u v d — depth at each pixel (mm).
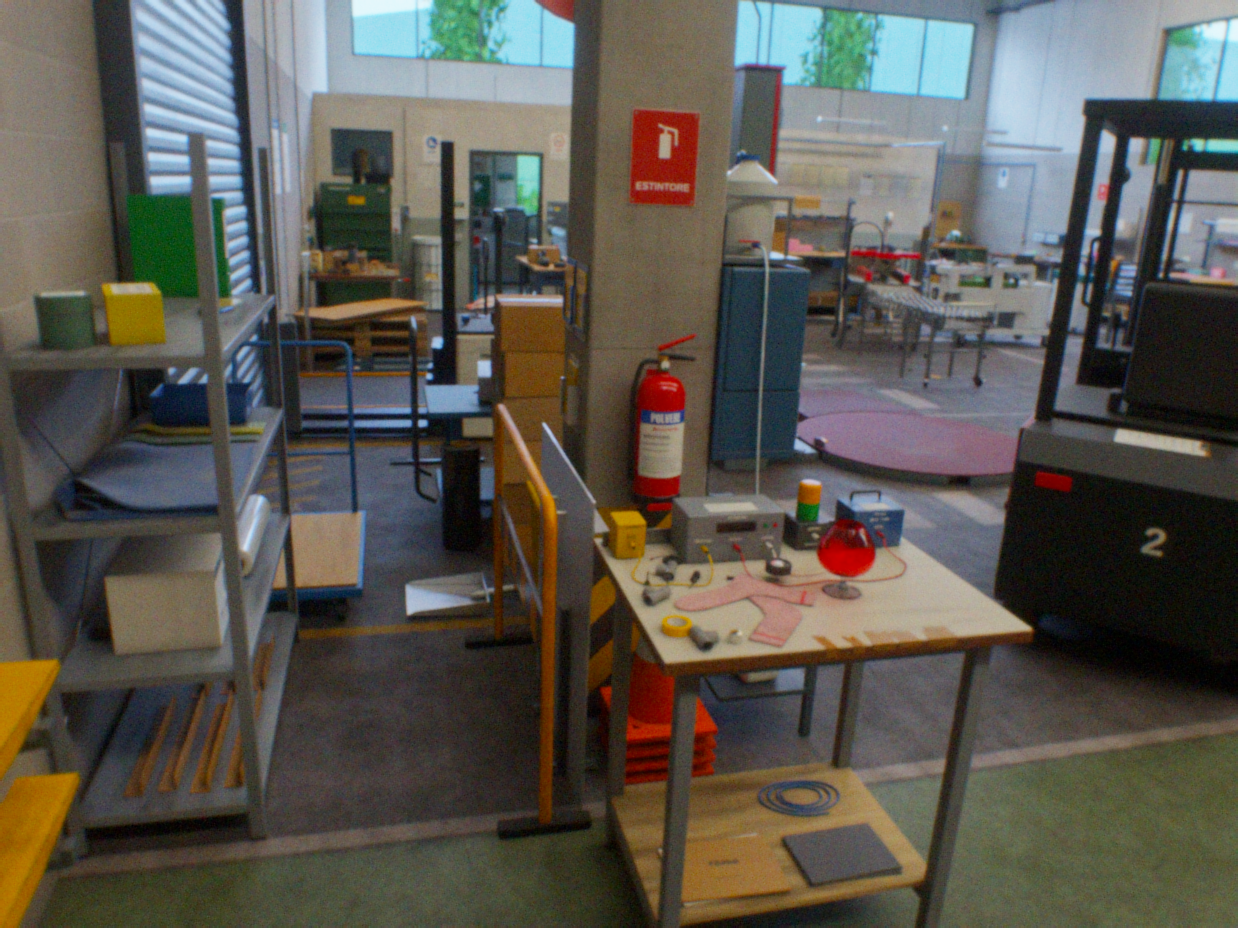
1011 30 16724
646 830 2293
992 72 17317
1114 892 2378
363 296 11819
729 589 2007
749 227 2820
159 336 2167
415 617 3749
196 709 2734
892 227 13980
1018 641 1887
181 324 2452
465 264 12659
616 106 2535
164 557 2399
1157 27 13487
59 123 2466
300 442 6102
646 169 2602
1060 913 2302
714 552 2156
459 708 3117
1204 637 3150
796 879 2145
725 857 2189
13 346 2131
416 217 12324
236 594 2233
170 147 3553
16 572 2108
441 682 3273
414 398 4462
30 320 2239
